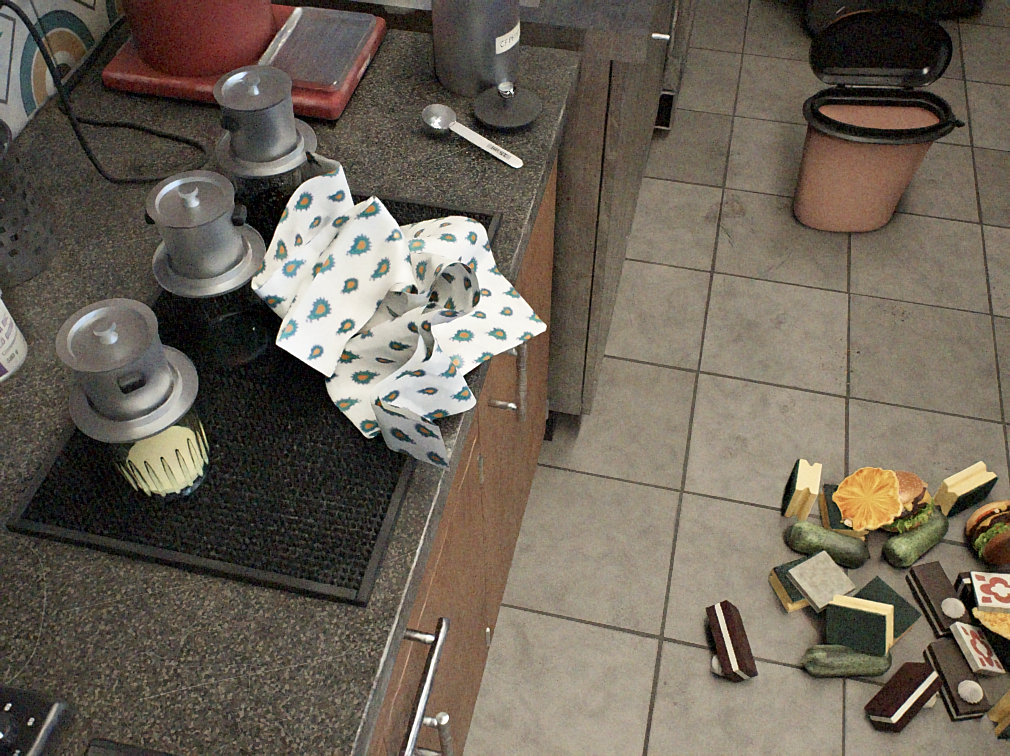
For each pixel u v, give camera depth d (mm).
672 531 1809
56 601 741
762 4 2979
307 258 800
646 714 1593
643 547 1789
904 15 2124
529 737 1570
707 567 1762
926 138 2081
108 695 694
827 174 2202
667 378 2044
